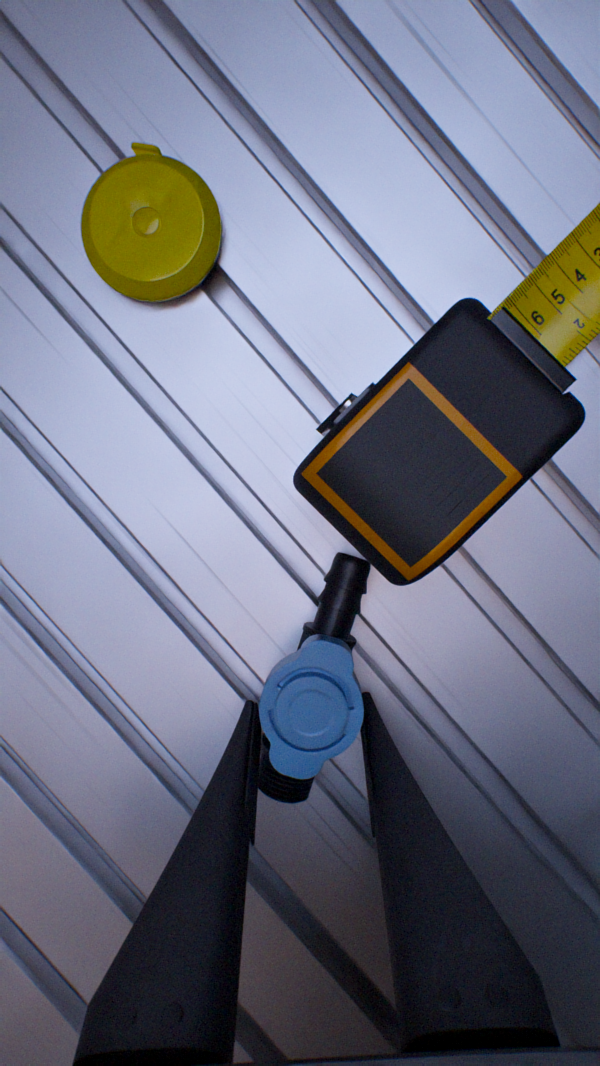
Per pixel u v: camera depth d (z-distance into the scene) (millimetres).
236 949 171
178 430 266
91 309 253
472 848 261
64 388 254
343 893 264
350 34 248
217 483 264
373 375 251
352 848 263
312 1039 268
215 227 239
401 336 250
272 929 266
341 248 260
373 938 265
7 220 263
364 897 264
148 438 255
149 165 235
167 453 255
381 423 181
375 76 254
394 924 167
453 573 267
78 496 269
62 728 263
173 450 255
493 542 254
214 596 258
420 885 172
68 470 268
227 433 254
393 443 181
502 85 243
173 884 178
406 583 195
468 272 248
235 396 253
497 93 244
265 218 249
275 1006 267
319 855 263
